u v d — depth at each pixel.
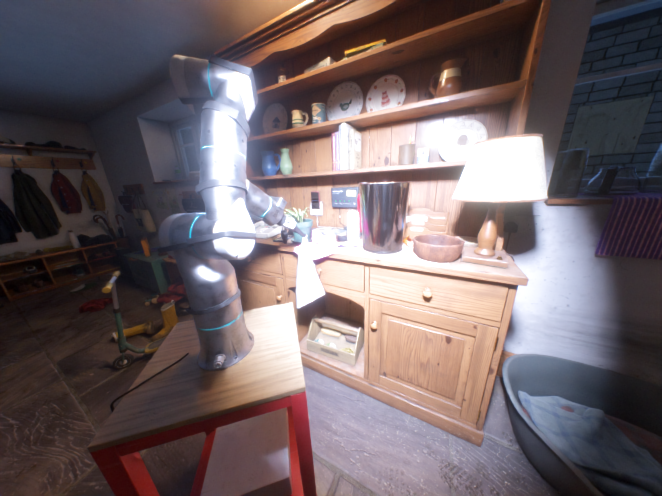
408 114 0.992
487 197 0.651
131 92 2.151
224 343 0.557
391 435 0.970
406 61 0.987
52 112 2.569
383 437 0.964
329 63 1.069
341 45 1.127
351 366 1.223
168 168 2.669
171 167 2.698
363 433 0.983
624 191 0.884
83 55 1.549
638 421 0.930
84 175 2.972
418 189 1.144
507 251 1.060
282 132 1.255
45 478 0.876
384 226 0.870
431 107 0.910
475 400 0.870
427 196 1.132
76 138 2.930
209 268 0.516
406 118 1.054
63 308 2.195
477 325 0.783
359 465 0.872
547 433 0.859
